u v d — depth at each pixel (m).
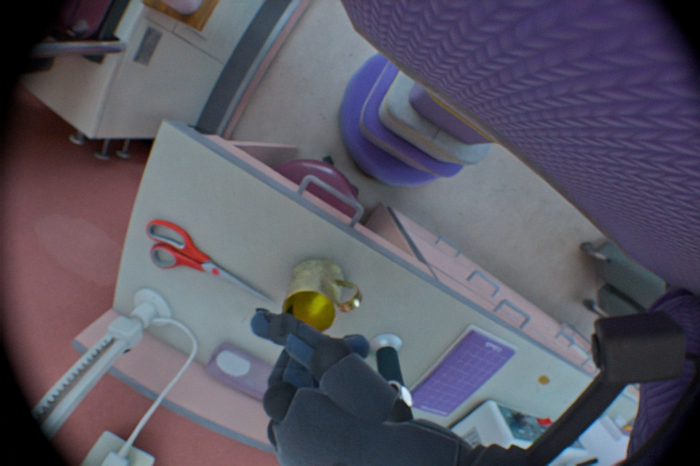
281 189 0.310
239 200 0.303
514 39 0.059
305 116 1.050
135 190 0.671
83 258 0.388
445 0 0.060
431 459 0.075
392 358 0.341
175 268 0.330
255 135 1.065
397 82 0.479
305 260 0.333
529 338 0.421
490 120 0.131
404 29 0.090
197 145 0.279
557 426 0.064
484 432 0.393
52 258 0.333
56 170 0.483
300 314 0.308
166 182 0.291
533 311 0.978
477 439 0.394
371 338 0.380
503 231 1.261
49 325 0.256
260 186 0.299
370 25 0.107
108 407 0.243
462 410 0.456
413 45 0.099
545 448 0.063
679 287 0.133
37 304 0.260
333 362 0.108
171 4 0.354
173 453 0.255
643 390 0.092
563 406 0.492
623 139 0.063
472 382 0.408
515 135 0.127
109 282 0.397
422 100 0.427
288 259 0.332
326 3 0.898
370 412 0.090
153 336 0.367
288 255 0.330
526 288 1.387
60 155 0.530
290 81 0.999
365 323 0.370
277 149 0.805
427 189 1.176
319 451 0.084
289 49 0.955
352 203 0.394
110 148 0.745
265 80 0.992
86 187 0.529
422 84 0.137
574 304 1.457
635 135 0.057
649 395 0.083
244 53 0.858
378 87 0.624
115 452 0.190
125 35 0.415
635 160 0.067
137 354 0.323
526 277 1.361
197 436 0.296
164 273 0.332
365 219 1.211
